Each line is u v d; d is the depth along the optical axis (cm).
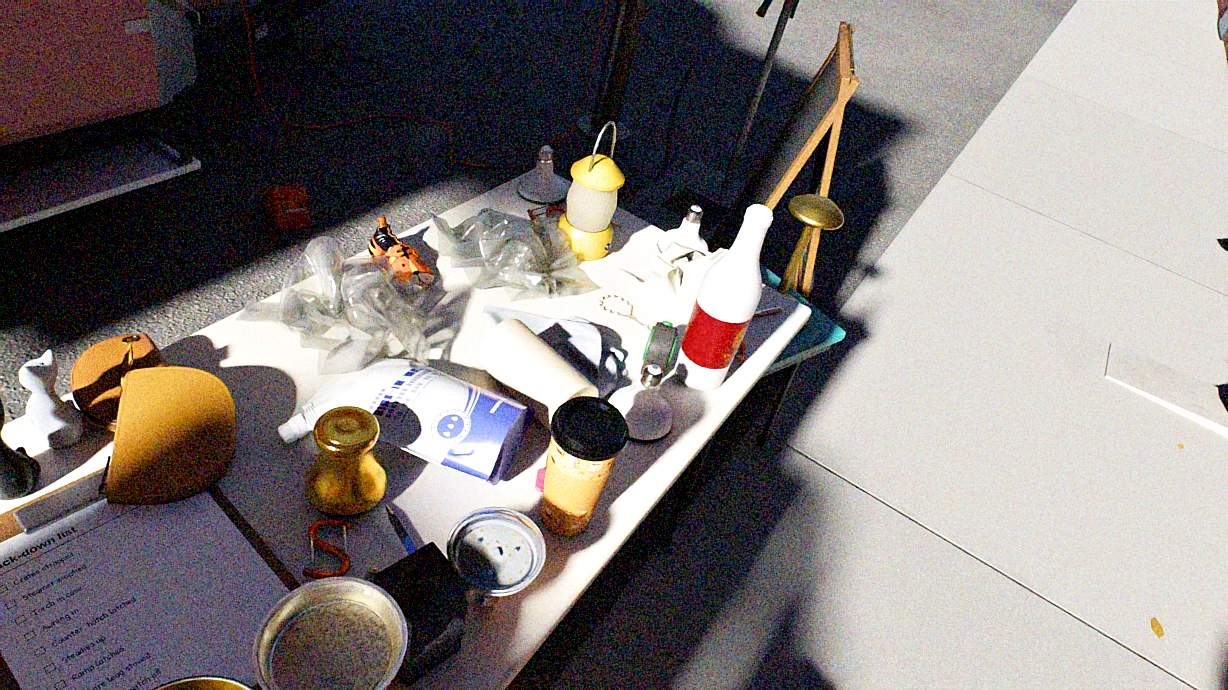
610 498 93.4
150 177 210.1
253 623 72.6
